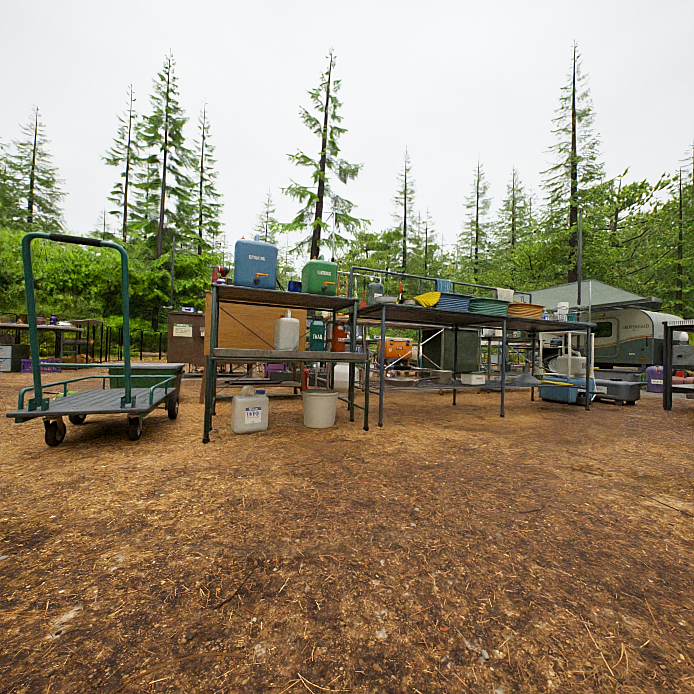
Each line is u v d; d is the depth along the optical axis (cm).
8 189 1570.4
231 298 200.2
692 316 1159.2
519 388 439.2
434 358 355.7
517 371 409.5
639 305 693.6
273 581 57.8
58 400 139.7
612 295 593.3
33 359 114.6
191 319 428.6
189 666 41.9
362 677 41.2
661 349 604.0
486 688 40.3
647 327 600.7
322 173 1519.3
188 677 40.5
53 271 1053.0
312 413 174.7
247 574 59.4
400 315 230.5
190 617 49.5
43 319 492.3
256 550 66.6
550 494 98.1
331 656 43.9
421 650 45.2
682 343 597.5
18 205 1744.5
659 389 436.6
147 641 45.2
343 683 40.3
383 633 47.7
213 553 65.1
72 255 1075.5
